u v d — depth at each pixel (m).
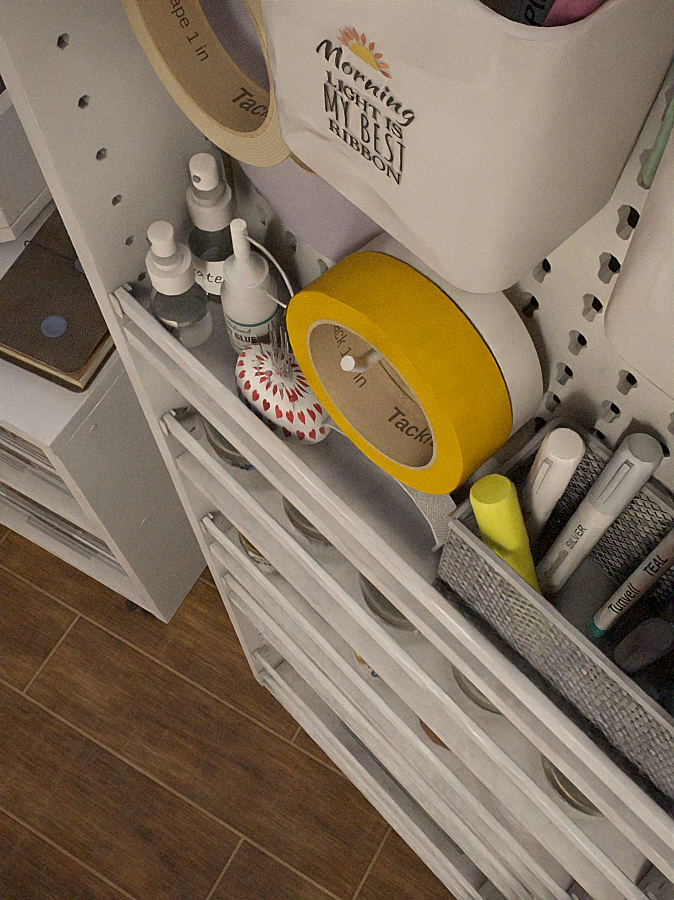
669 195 0.191
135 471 1.119
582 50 0.198
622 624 0.470
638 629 0.322
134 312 0.515
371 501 0.503
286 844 1.456
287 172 0.448
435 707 0.638
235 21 0.396
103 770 1.504
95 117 0.427
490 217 0.245
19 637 1.594
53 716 1.540
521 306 0.394
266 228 0.542
